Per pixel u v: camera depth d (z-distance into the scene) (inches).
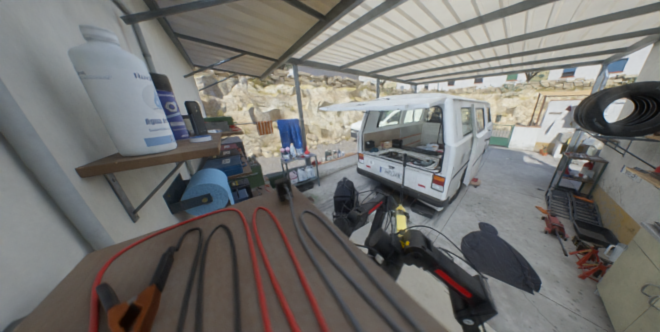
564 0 53.14
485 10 59.99
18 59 7.69
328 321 4.96
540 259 64.32
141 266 6.74
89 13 14.07
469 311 14.50
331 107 80.14
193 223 9.56
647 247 38.40
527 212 94.27
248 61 74.46
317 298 5.62
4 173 6.16
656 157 61.34
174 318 4.97
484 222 87.55
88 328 4.63
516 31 76.61
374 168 113.54
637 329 34.49
